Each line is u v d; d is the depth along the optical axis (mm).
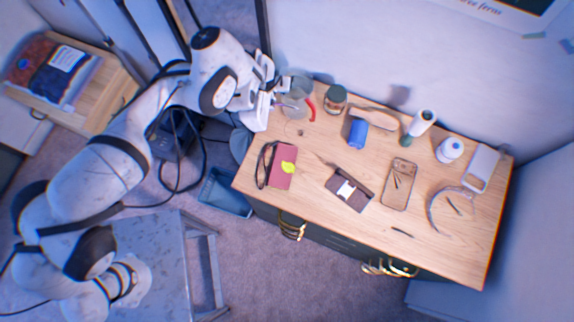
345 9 863
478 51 799
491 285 1042
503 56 778
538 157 1080
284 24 1022
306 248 1870
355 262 1841
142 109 703
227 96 724
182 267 1182
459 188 1085
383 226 1054
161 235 1217
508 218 1103
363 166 1113
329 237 1365
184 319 1129
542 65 747
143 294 1145
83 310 788
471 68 861
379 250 1139
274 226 1910
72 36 1852
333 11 887
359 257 1600
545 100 841
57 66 1575
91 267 576
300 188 1096
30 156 2068
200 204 1955
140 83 1775
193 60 688
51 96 1557
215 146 2062
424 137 1141
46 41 1632
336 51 1039
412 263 1028
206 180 1875
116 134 597
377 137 1144
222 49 683
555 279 775
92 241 576
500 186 1084
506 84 855
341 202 1080
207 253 1871
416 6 760
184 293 1155
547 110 869
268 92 864
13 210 580
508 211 1120
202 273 1838
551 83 781
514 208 1090
